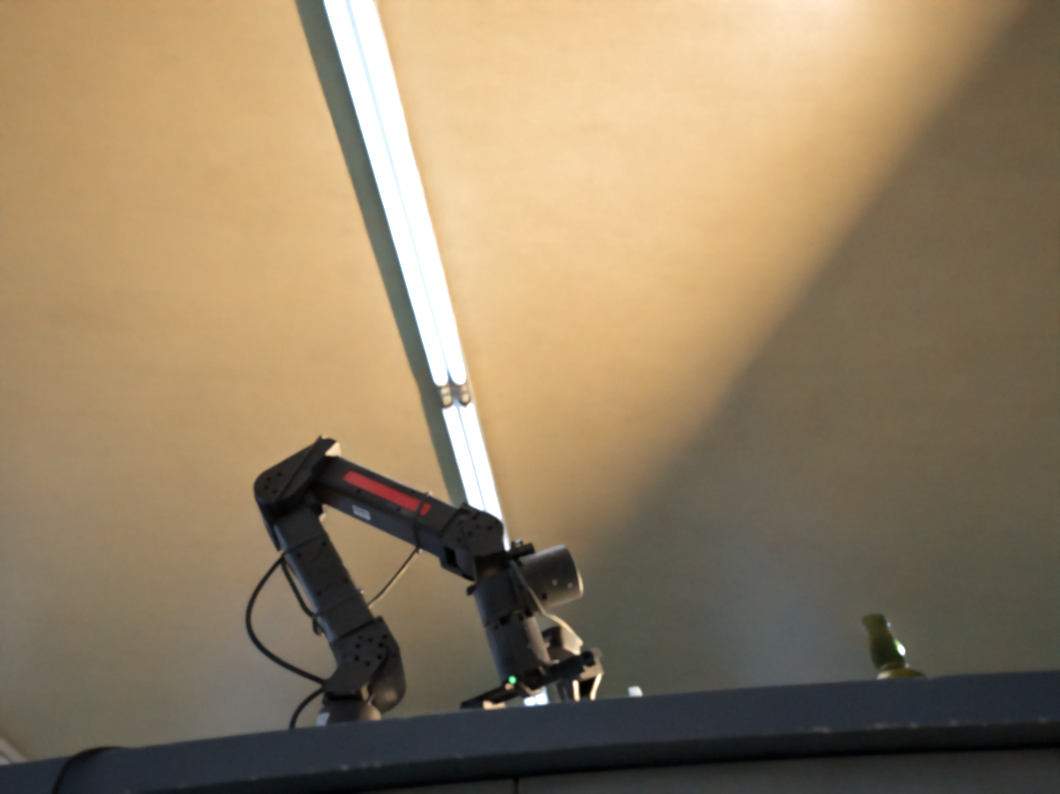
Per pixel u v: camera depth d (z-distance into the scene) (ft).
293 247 8.298
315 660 13.353
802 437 10.204
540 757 2.390
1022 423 10.103
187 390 9.525
